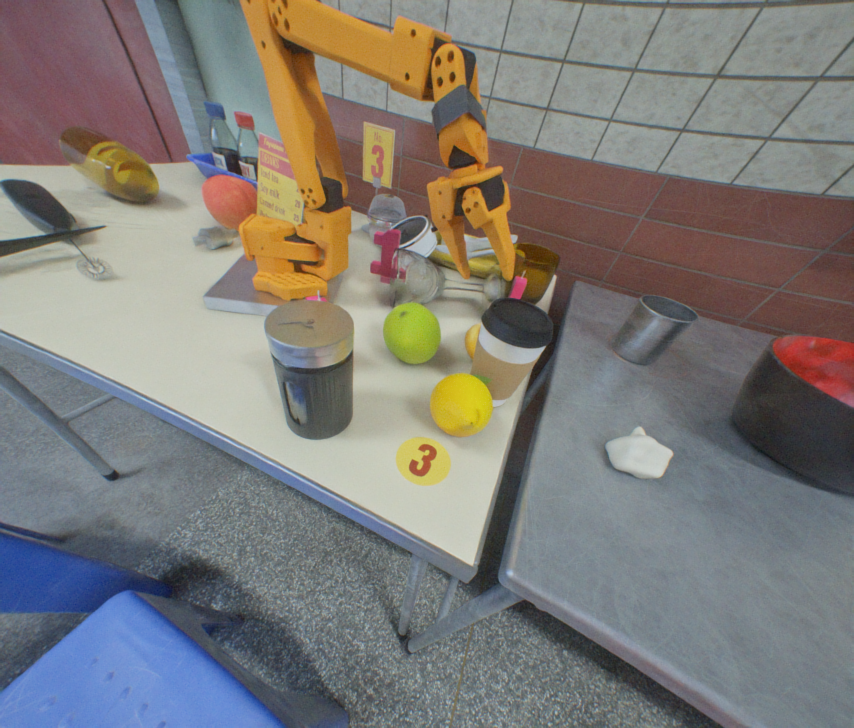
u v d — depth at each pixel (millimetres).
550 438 324
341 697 680
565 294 695
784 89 456
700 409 396
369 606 789
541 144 568
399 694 695
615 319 540
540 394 876
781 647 227
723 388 436
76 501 872
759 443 342
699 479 316
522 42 514
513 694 725
